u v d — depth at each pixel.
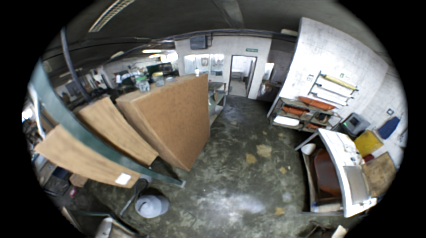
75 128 0.155
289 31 1.296
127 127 0.418
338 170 0.575
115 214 0.526
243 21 1.490
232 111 3.003
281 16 0.863
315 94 1.647
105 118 0.297
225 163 1.533
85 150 0.213
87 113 0.217
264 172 1.363
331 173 0.955
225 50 2.808
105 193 0.762
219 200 1.009
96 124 0.261
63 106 0.107
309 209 0.666
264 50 2.425
